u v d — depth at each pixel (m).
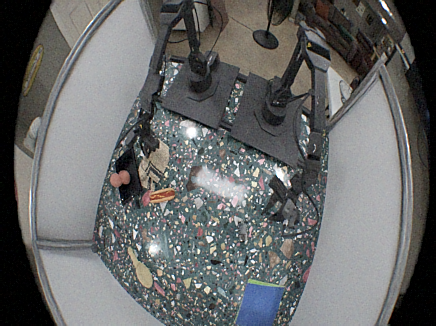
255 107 0.680
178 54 1.951
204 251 0.563
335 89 0.898
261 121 0.661
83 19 0.468
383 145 0.223
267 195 0.620
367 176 0.308
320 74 0.264
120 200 0.610
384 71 0.162
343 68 2.056
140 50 0.643
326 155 0.665
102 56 0.392
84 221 0.468
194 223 0.593
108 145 0.627
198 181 0.639
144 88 0.387
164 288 0.509
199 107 0.692
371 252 0.186
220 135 0.693
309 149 0.293
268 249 0.560
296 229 0.576
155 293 0.498
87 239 0.486
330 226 0.489
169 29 0.332
